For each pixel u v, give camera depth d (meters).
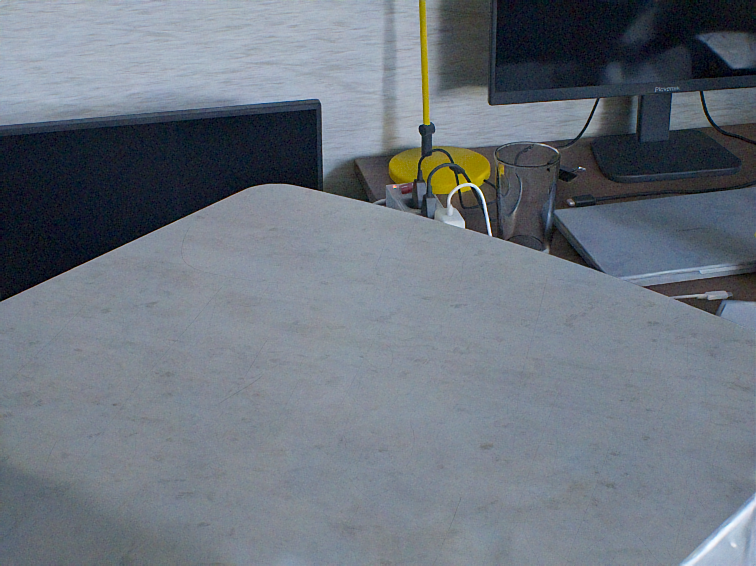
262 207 1.737
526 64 2.334
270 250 1.643
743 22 2.367
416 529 1.216
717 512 1.233
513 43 2.316
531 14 2.301
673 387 1.399
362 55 2.396
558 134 2.525
